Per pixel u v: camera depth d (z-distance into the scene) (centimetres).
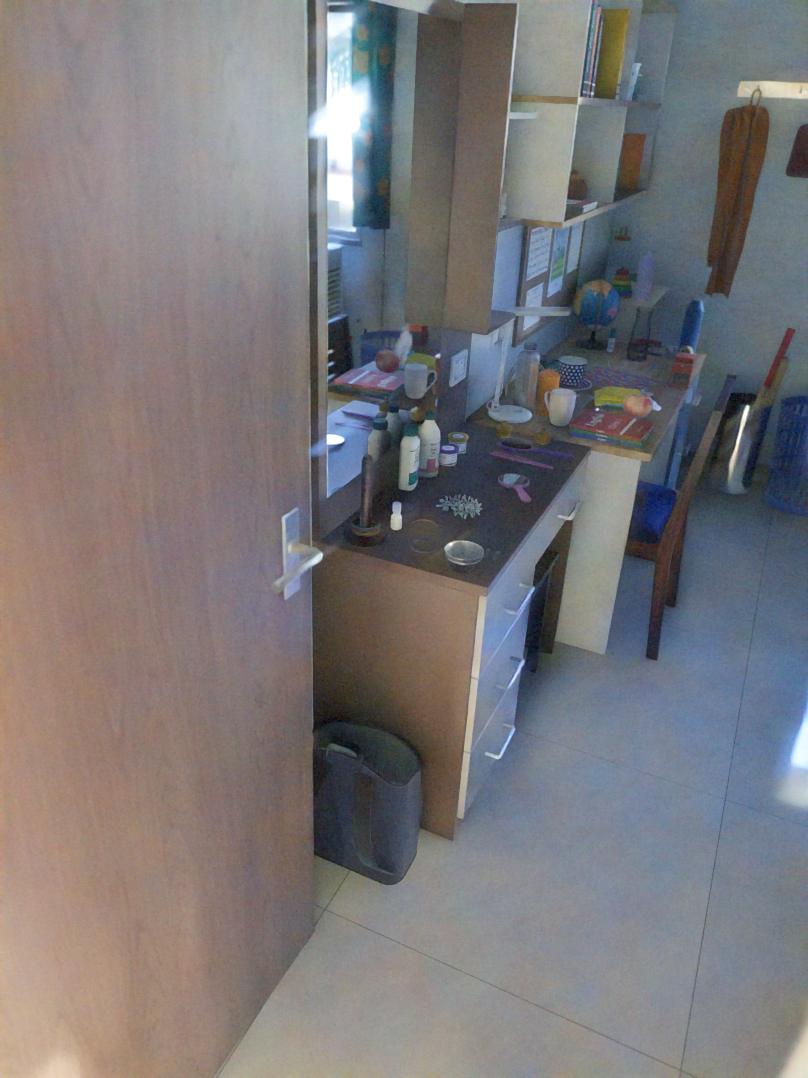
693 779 233.4
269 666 137.1
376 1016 169.8
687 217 388.4
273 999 172.1
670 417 277.8
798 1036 169.6
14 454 81.1
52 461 85.5
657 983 178.7
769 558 350.8
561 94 218.8
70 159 78.5
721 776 234.9
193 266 97.1
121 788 109.6
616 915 193.2
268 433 119.8
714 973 181.3
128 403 93.2
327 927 187.5
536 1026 169.3
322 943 183.9
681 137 376.1
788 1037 169.4
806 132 347.4
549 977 178.9
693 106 369.3
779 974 181.7
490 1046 165.4
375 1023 168.5
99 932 113.1
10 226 74.6
